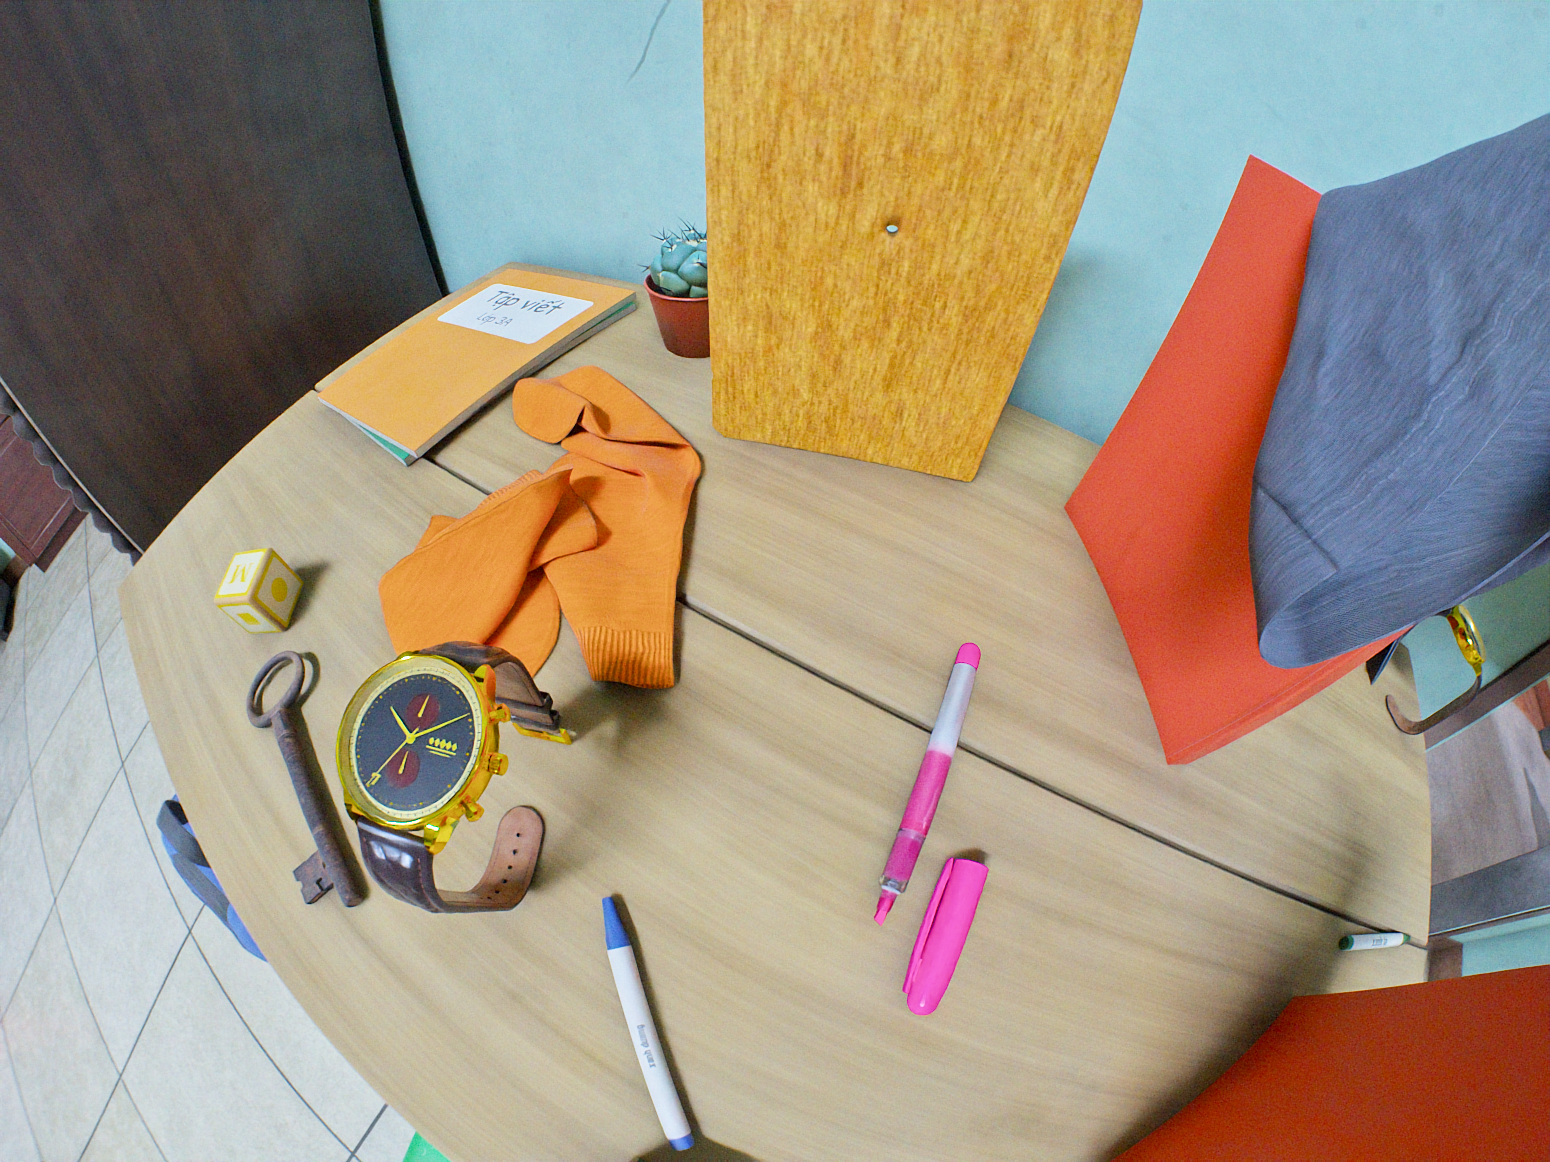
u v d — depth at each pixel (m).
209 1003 0.365
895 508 0.266
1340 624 0.072
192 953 0.405
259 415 0.399
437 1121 0.099
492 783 0.177
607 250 0.411
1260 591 0.091
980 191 0.157
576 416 0.266
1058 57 0.106
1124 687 0.210
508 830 0.166
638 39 0.244
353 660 0.201
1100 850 0.169
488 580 0.209
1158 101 0.151
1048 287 0.180
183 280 0.247
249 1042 0.355
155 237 0.194
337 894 0.142
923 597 0.235
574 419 0.267
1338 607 0.074
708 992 0.142
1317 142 0.107
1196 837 0.168
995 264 0.179
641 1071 0.124
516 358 0.316
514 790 0.177
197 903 0.462
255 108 0.209
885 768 0.190
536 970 0.140
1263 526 0.097
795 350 0.236
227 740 0.168
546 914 0.152
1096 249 0.233
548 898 0.156
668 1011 0.137
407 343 0.336
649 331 0.361
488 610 0.206
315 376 0.446
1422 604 0.051
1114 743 0.194
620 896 0.159
